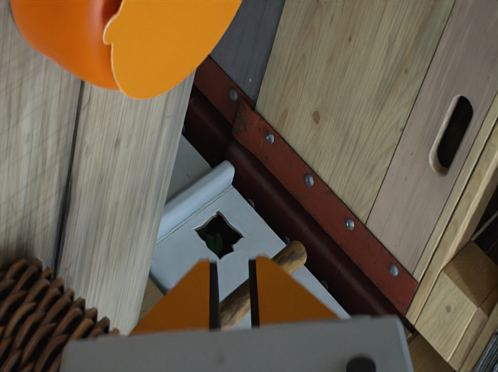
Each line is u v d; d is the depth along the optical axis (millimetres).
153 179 631
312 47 1650
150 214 655
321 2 1604
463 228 1571
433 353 1720
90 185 572
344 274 1772
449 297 1619
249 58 1768
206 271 254
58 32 419
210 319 239
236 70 1802
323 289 1734
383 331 203
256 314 240
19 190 517
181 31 448
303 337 203
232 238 1862
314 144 1722
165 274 1660
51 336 510
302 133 1733
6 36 441
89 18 408
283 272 252
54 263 589
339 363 196
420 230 1616
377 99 1589
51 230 565
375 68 1571
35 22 425
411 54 1513
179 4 434
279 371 195
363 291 1755
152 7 418
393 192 1630
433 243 1605
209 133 1909
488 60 1419
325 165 1720
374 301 1747
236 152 1866
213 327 237
